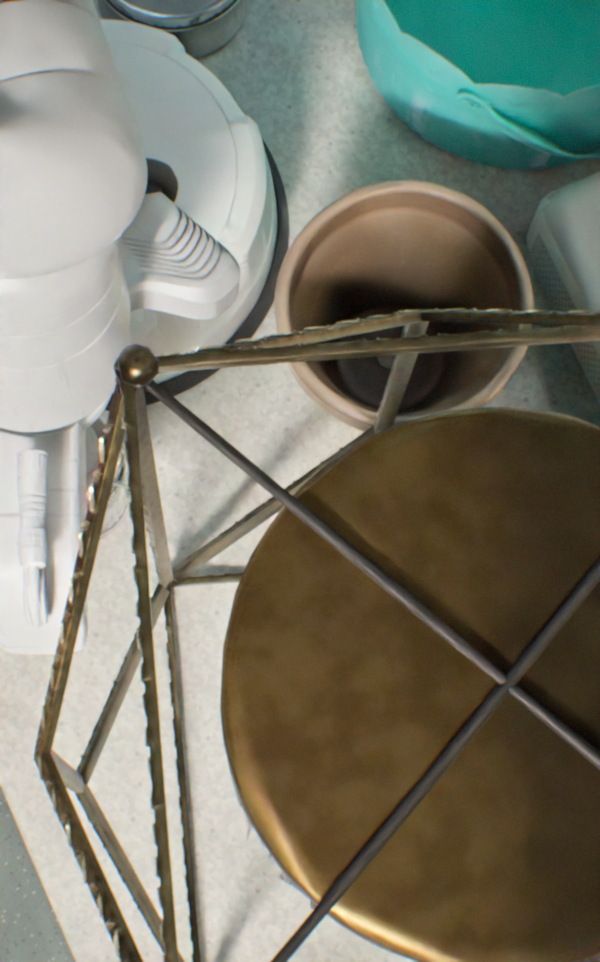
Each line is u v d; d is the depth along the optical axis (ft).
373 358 3.074
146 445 2.089
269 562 1.762
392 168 3.169
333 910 1.697
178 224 2.408
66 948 5.597
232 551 3.018
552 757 1.733
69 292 2.070
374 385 3.065
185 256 2.382
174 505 3.030
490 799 1.722
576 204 2.943
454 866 1.708
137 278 2.368
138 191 1.844
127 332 2.328
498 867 1.709
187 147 2.893
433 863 1.708
